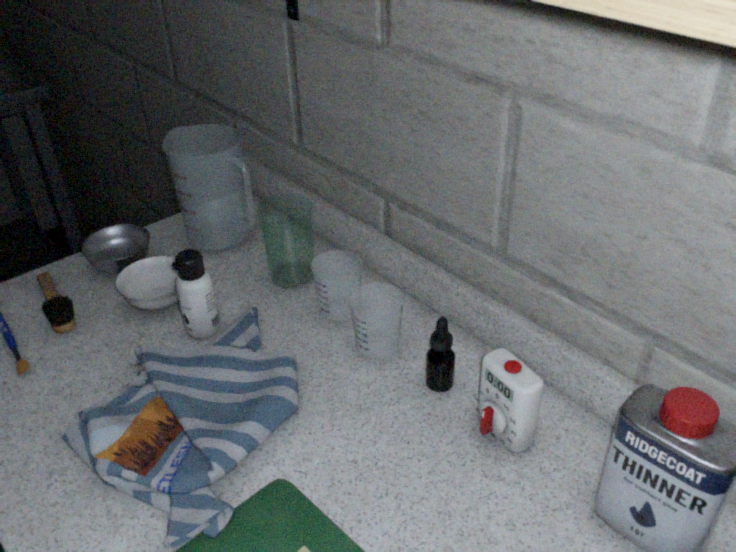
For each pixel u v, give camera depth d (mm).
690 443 554
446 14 735
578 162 681
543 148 708
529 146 721
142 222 1858
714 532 648
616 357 746
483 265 854
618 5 351
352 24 860
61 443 758
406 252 939
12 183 2450
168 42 1285
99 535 663
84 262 1048
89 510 687
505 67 703
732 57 529
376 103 887
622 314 716
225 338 869
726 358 641
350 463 726
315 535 654
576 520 663
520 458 726
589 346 771
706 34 323
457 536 653
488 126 754
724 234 593
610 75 616
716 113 556
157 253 1063
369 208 996
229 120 1222
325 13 892
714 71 544
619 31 592
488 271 851
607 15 358
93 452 713
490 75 722
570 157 686
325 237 1077
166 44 1296
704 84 554
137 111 1553
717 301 624
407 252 939
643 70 590
